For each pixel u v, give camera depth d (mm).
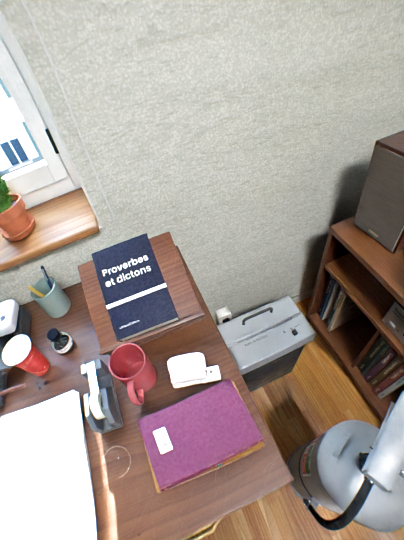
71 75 497
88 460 500
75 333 722
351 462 531
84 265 720
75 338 711
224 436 453
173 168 739
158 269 663
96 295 694
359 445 551
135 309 628
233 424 466
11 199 721
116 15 459
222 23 529
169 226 868
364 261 838
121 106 579
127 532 420
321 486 550
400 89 816
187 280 716
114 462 497
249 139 760
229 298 1265
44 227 769
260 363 964
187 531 412
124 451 510
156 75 560
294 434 1091
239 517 916
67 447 509
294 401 1189
